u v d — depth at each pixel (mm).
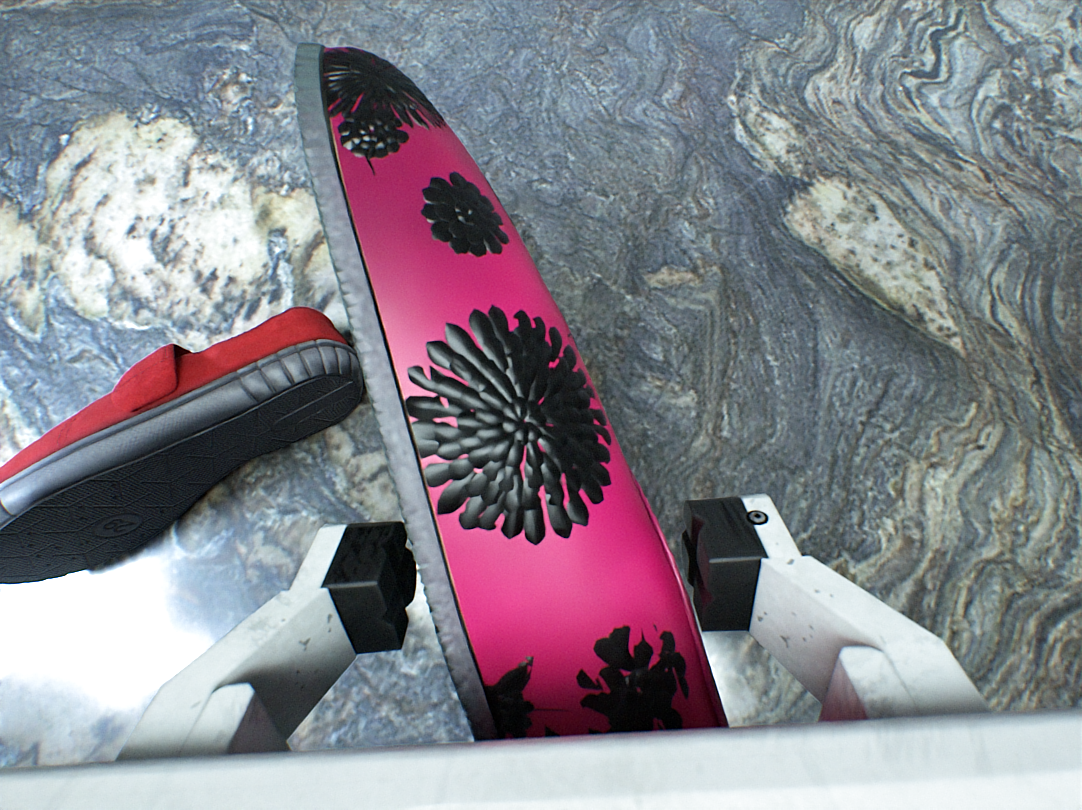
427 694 279
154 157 353
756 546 89
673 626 93
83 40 375
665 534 297
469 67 369
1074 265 333
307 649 88
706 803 51
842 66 368
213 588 291
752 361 320
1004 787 50
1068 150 352
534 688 87
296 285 332
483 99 363
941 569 292
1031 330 324
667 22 377
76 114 361
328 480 304
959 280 331
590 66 369
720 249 337
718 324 325
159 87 366
